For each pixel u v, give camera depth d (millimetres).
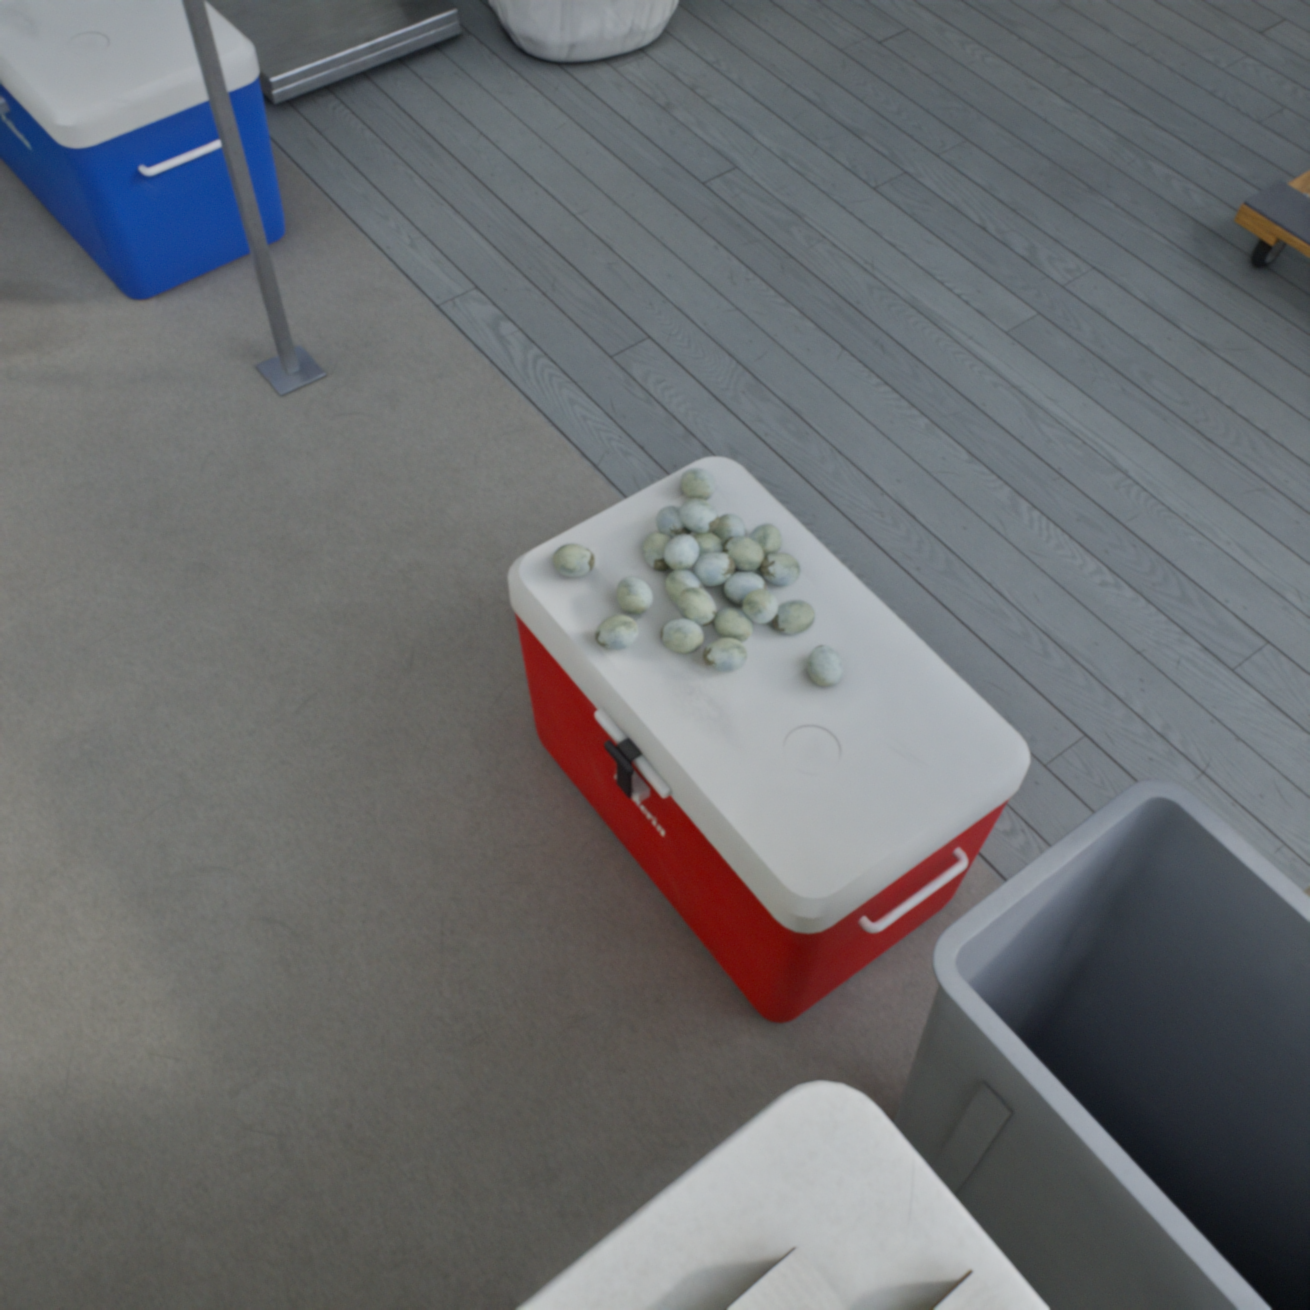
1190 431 2441
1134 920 1262
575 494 2320
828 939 1582
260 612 2163
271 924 1868
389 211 2726
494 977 1833
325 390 2442
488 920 1879
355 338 2519
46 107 2249
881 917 1617
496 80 2983
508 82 2980
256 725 2045
